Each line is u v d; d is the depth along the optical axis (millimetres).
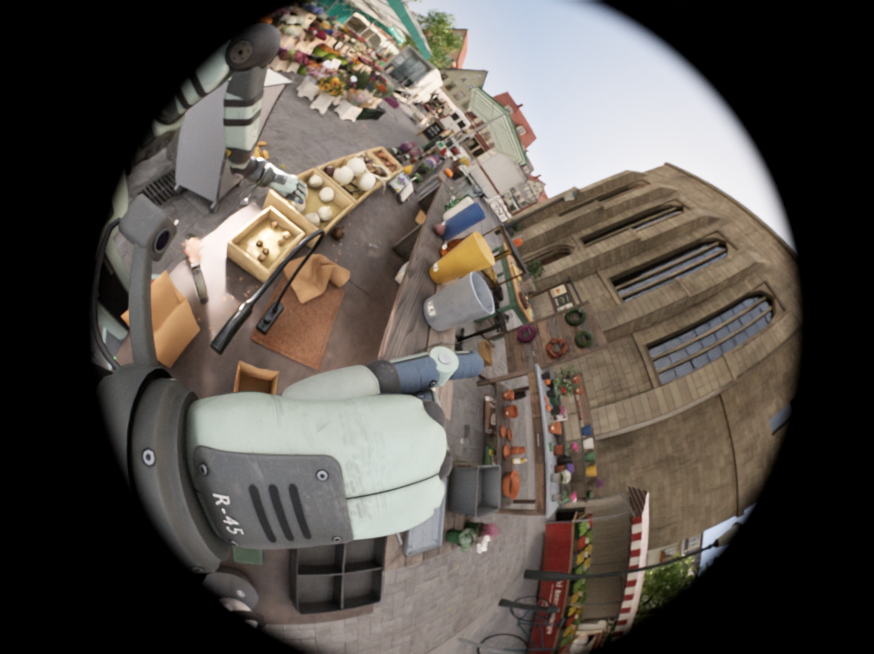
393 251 909
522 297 2914
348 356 560
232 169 202
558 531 2637
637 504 2592
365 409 51
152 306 102
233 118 99
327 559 228
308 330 475
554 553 2294
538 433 1790
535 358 2617
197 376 206
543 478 1483
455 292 471
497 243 8190
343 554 243
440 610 666
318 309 519
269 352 371
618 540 2409
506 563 1603
